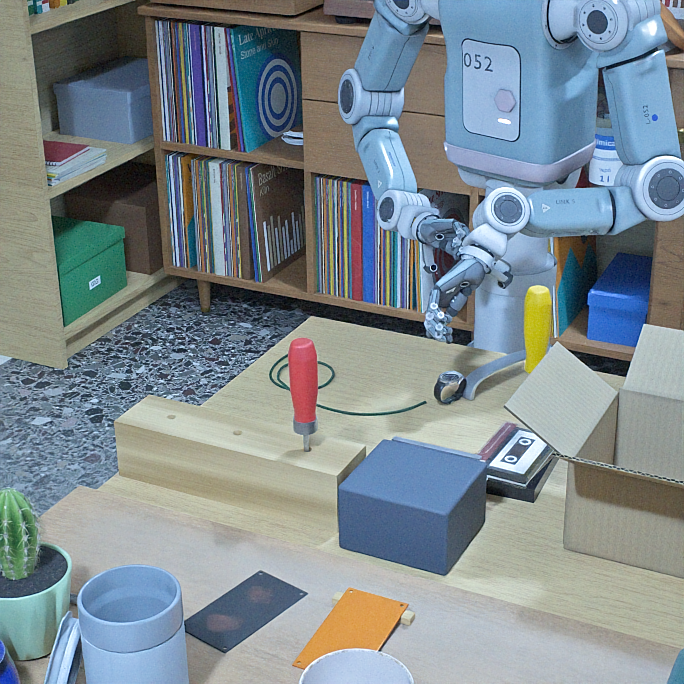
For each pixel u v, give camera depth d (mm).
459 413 1662
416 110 3195
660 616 1294
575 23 1668
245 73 3438
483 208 1648
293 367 1394
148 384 3412
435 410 1670
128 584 1158
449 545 1346
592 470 1344
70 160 3431
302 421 1422
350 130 3295
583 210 1670
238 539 1385
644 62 1650
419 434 1617
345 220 3439
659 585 1339
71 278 3501
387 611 1257
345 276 3507
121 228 3670
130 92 3598
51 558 1227
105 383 3420
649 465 1512
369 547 1383
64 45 3755
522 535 1421
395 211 1903
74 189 3872
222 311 3809
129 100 3601
